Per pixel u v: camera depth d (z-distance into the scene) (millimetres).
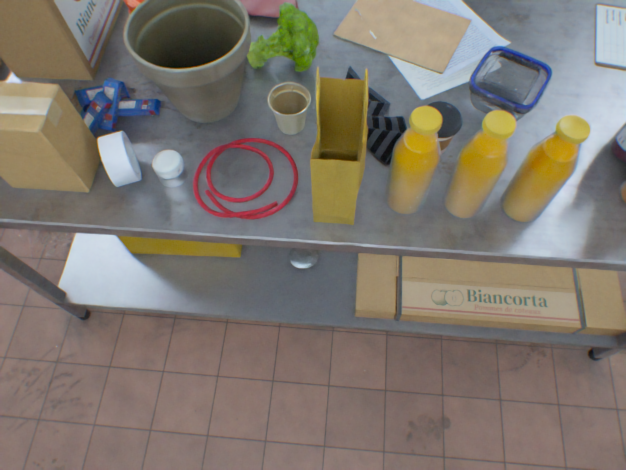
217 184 1057
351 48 1230
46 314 1873
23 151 928
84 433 1681
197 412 1705
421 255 1005
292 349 1798
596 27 1245
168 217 1023
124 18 1294
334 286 1693
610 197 1026
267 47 1141
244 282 1705
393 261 1652
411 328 1623
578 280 1610
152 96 1171
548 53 1212
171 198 1044
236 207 1031
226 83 1006
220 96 1035
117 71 1209
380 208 1024
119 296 1690
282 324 1840
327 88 922
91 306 1688
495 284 1609
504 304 1578
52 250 1993
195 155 1092
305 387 1737
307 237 997
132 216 1026
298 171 1069
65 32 1068
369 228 1004
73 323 1855
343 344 1803
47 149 915
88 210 1034
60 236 2021
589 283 1605
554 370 1748
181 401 1723
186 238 1029
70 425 1693
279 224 1011
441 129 987
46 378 1766
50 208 1038
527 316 1559
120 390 1743
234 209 1029
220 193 1036
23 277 1469
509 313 1564
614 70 1184
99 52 1216
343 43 1238
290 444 1655
